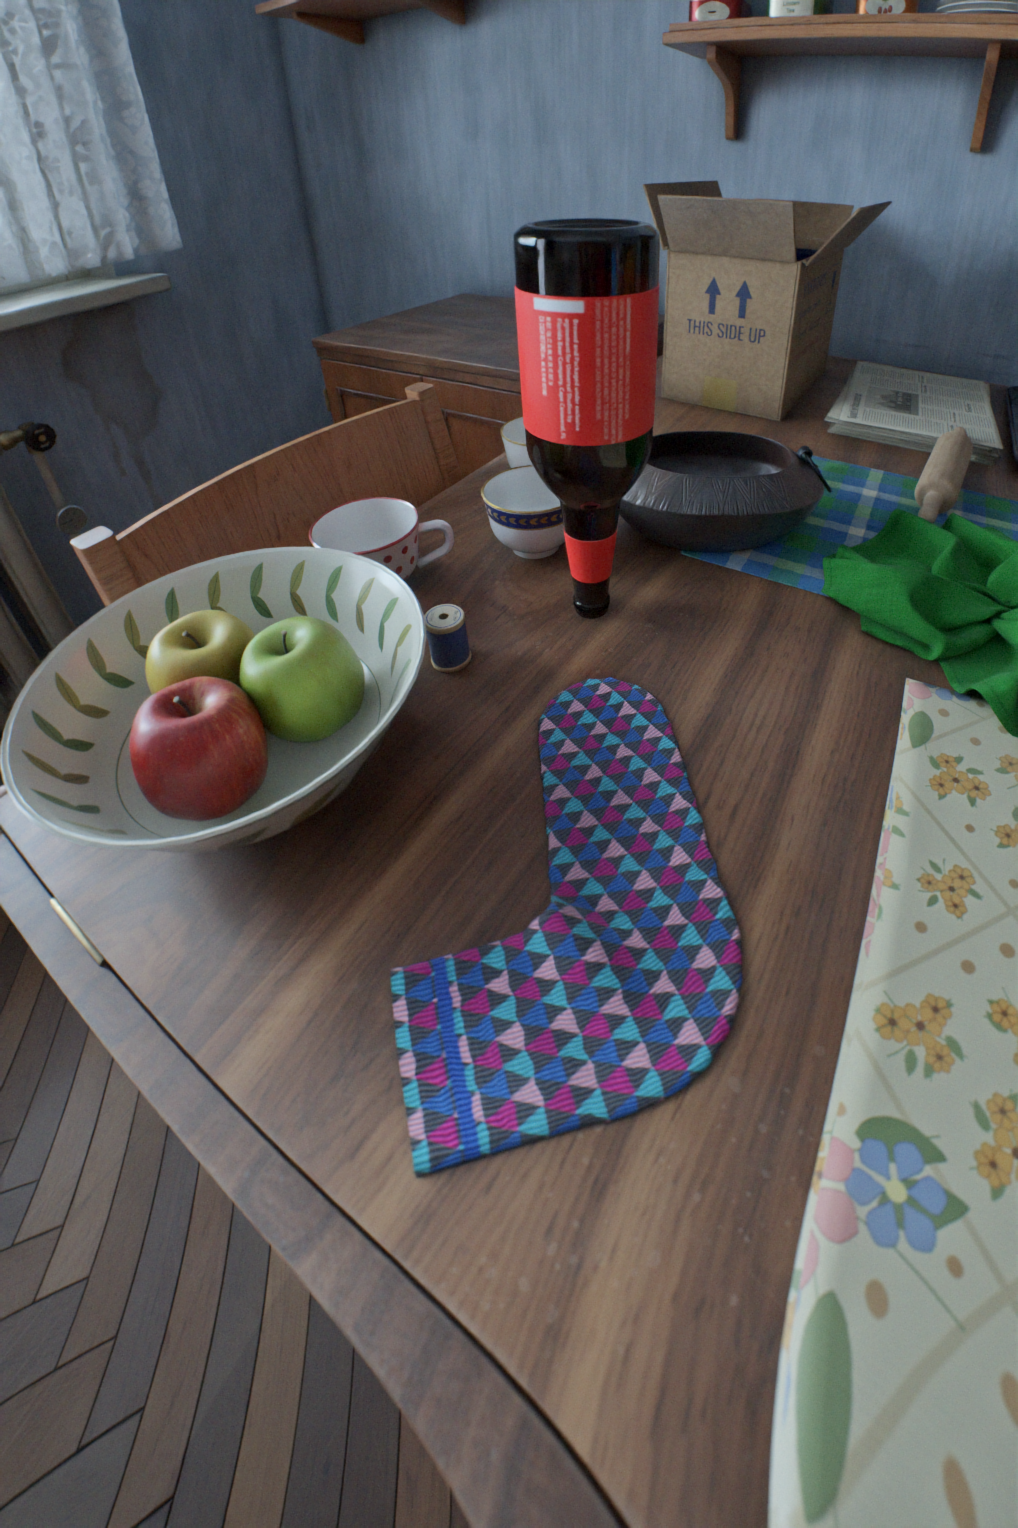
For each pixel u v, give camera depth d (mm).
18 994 813
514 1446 158
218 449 1565
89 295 1080
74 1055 754
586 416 365
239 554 414
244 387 1587
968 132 868
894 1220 182
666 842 321
